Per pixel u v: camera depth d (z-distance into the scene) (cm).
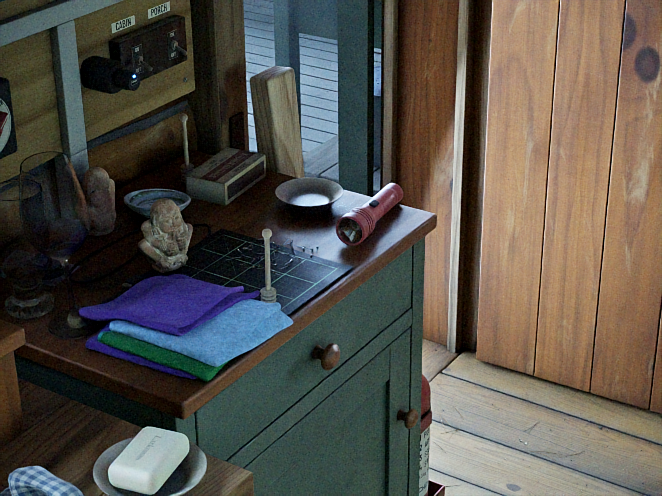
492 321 316.1
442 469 286.6
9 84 173.5
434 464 288.3
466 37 291.4
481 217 312.0
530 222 299.7
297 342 173.6
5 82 172.8
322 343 179.3
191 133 217.3
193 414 157.2
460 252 315.7
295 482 183.9
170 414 153.6
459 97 298.4
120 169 204.7
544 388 313.8
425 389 218.9
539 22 279.1
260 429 171.1
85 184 186.5
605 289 296.3
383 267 185.0
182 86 208.8
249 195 201.4
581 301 300.8
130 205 191.4
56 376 163.8
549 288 303.9
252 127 460.8
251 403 167.7
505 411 305.7
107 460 139.1
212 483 138.5
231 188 198.7
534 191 296.0
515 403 308.4
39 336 165.3
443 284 323.6
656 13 265.0
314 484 188.8
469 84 297.9
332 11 345.0
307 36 548.4
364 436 198.5
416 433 212.3
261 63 519.6
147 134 209.1
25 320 168.8
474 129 303.7
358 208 186.8
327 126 460.7
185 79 208.7
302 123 463.5
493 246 307.5
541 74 283.7
